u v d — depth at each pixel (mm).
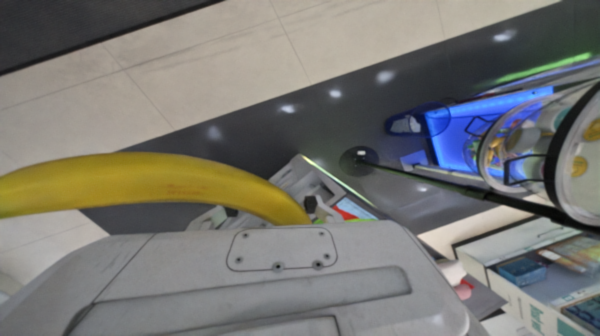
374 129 1225
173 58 956
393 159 1319
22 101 934
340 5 972
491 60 1173
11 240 1160
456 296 80
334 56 1049
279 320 65
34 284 65
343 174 1307
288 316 66
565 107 273
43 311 59
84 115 989
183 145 1104
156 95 1001
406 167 1350
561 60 1233
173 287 71
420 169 1376
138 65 946
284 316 66
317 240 101
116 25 879
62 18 847
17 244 1174
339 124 1184
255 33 965
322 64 1055
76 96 956
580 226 303
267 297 73
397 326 67
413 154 1322
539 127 296
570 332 1000
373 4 990
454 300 78
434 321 69
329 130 1188
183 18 907
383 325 66
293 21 969
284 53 1012
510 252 1399
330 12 977
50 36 862
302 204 358
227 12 921
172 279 74
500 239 1535
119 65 936
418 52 1100
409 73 1134
